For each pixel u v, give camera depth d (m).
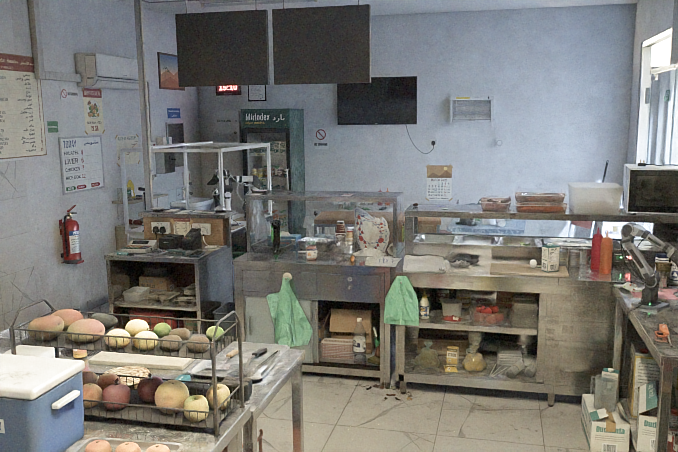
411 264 4.391
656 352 2.788
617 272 4.159
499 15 7.526
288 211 7.836
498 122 7.719
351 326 4.738
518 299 4.573
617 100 7.385
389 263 4.443
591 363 4.060
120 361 2.590
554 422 3.974
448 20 7.663
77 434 1.925
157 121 7.541
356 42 5.075
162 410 2.024
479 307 4.347
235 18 5.265
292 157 7.794
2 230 5.235
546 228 7.788
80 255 5.948
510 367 4.305
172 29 7.821
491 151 7.791
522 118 7.650
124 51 6.845
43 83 5.653
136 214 7.161
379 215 5.665
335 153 8.231
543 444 3.711
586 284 3.977
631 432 3.525
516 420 4.005
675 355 2.715
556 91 7.517
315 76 5.192
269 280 4.594
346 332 4.816
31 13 5.441
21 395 1.735
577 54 7.403
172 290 5.302
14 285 5.383
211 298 4.945
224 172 6.540
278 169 7.892
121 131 6.833
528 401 4.268
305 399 4.333
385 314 4.299
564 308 4.044
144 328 2.089
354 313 4.764
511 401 4.270
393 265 4.407
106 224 6.619
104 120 6.536
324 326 5.119
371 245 4.834
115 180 6.752
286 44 5.204
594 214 4.298
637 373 3.638
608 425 3.539
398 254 4.732
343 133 8.166
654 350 2.824
